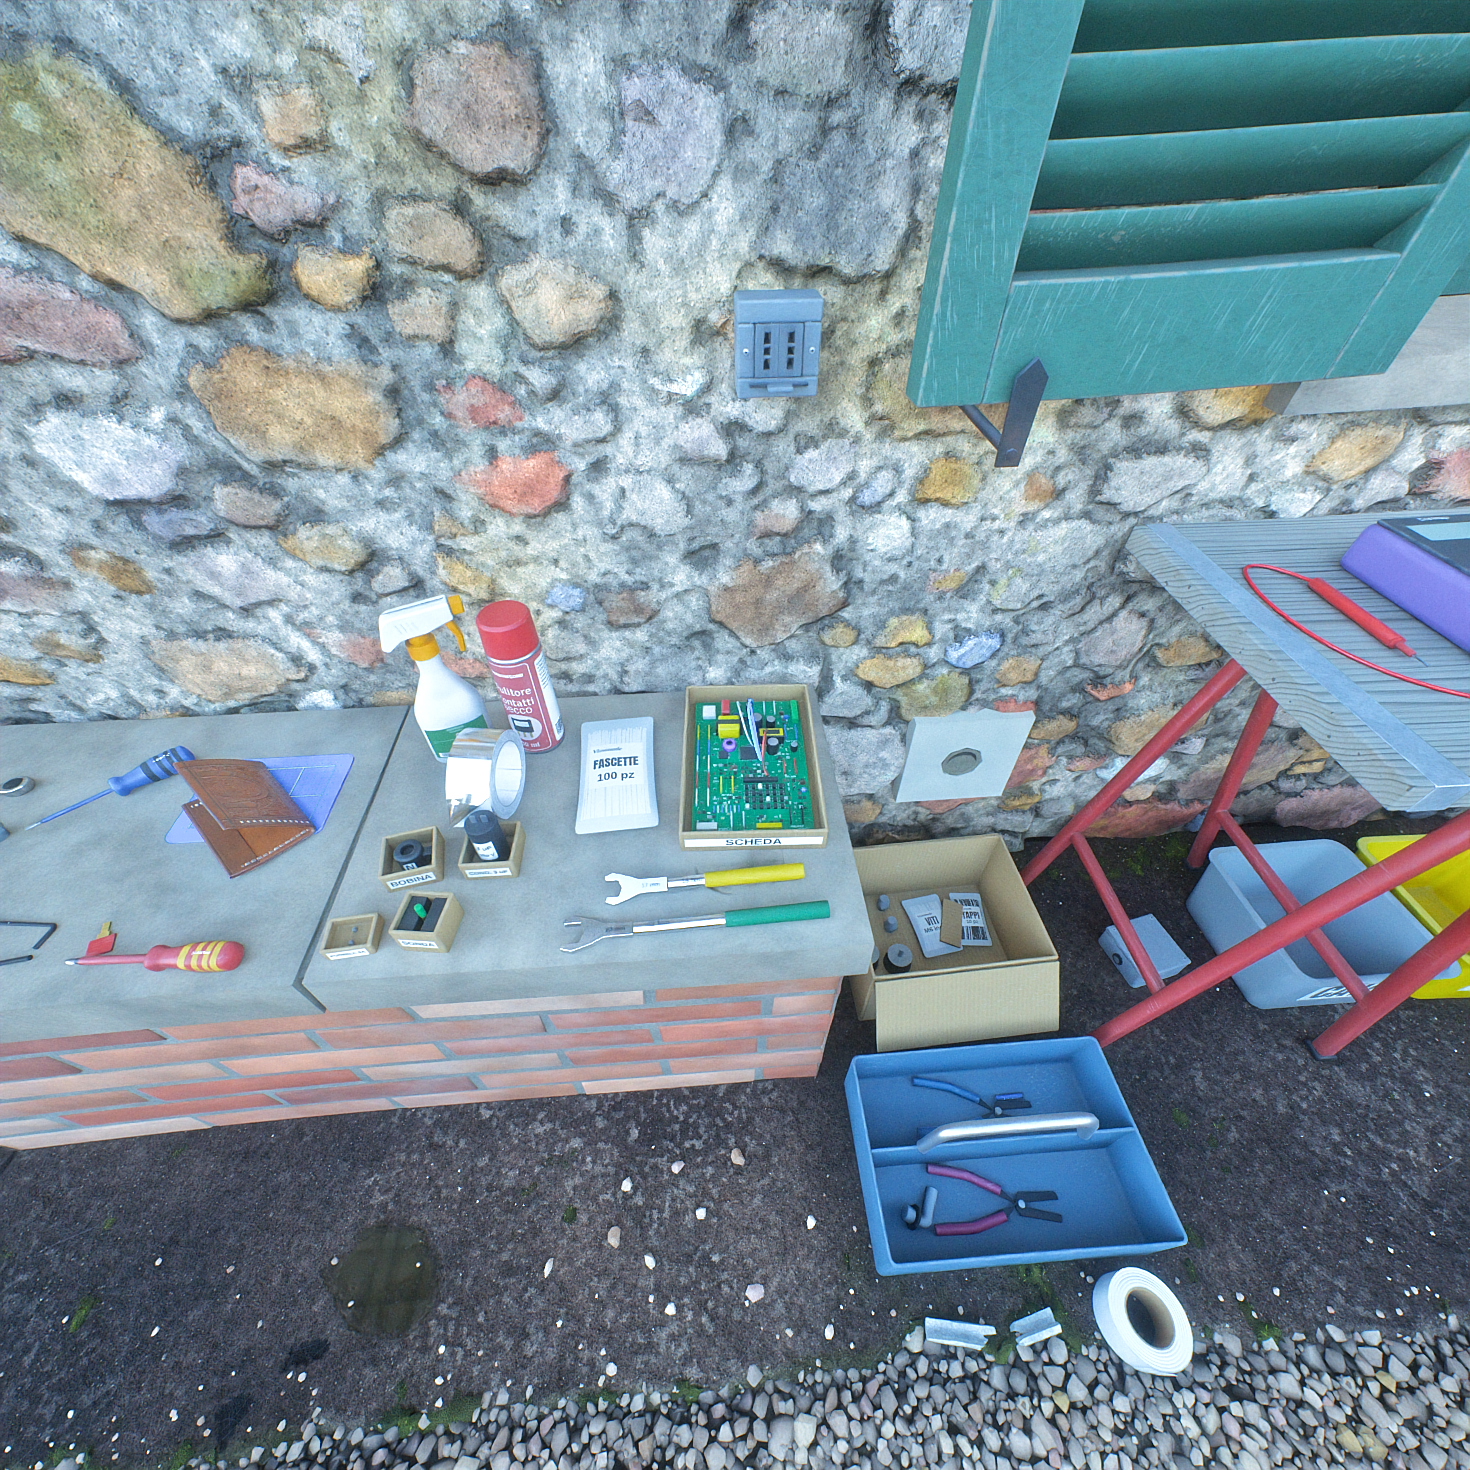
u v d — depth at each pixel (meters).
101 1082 0.839
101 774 0.843
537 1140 0.984
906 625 0.925
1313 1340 0.844
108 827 0.783
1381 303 0.563
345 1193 0.942
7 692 0.900
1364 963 1.139
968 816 1.290
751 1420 0.797
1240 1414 0.791
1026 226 0.486
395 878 0.702
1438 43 0.454
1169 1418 0.801
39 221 0.561
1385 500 0.848
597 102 0.532
